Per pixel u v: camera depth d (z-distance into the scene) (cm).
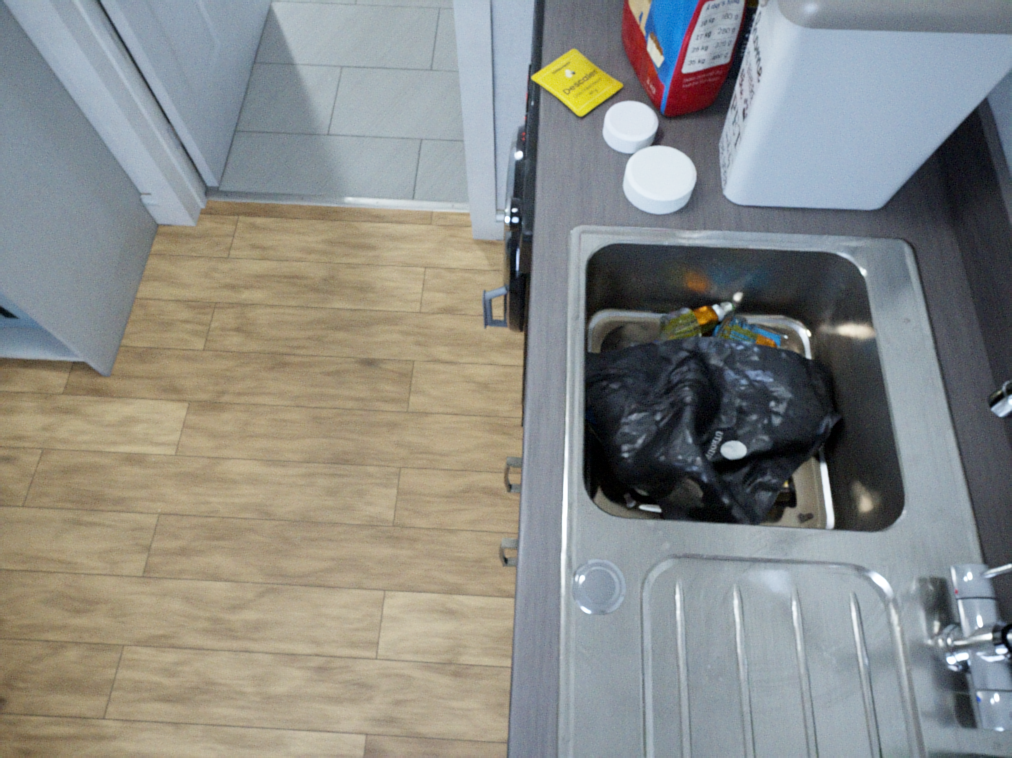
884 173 94.7
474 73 156.7
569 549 82.0
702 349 104.8
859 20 72.1
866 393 95.5
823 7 71.3
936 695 75.7
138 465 182.1
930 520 83.5
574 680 76.3
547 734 74.4
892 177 95.4
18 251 156.4
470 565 171.2
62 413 188.2
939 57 76.9
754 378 101.9
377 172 222.1
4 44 149.8
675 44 97.9
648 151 102.8
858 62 78.1
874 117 85.5
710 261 103.2
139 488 179.5
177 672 161.5
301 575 170.4
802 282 106.5
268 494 178.7
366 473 181.0
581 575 80.6
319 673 161.2
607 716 74.8
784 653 78.2
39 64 160.3
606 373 102.4
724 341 103.3
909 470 86.1
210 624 165.8
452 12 252.4
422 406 188.7
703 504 93.9
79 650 163.5
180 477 180.7
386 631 165.0
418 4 254.2
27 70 156.7
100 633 165.0
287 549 173.0
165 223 213.3
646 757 73.7
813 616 79.8
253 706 158.5
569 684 76.0
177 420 187.2
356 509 177.1
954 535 82.8
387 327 198.8
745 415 100.8
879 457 91.3
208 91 209.1
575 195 104.0
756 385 101.6
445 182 220.4
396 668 161.6
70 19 153.3
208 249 210.0
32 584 169.7
